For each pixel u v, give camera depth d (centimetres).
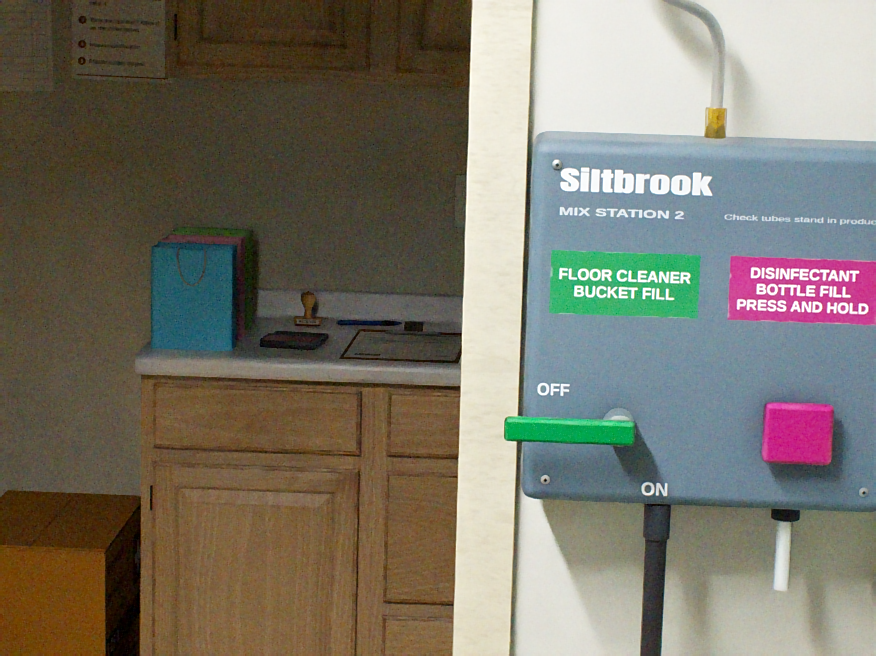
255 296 462.9
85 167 462.1
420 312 461.7
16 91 460.0
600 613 191.5
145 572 429.4
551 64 183.3
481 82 182.7
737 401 176.9
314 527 424.0
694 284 175.4
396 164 458.7
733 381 176.6
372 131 457.7
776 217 174.1
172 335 425.2
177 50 424.8
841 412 176.7
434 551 423.5
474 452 188.3
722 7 181.8
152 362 417.8
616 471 178.4
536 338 176.9
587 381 177.2
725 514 189.4
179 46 424.4
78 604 429.0
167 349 424.6
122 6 455.6
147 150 460.8
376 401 421.0
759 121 183.3
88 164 461.9
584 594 191.3
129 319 467.4
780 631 191.0
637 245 175.1
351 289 463.8
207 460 424.8
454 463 422.4
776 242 174.5
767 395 176.7
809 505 178.3
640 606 191.2
